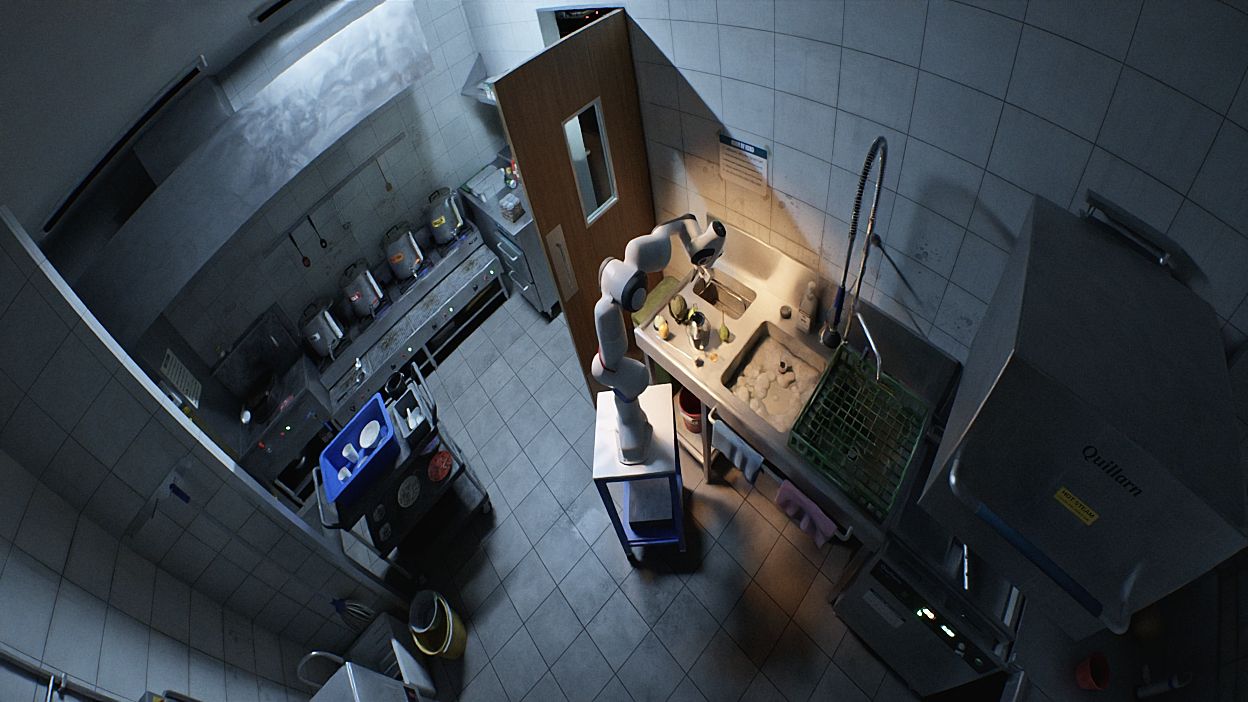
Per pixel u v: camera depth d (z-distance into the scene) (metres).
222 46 1.494
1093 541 0.550
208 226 1.841
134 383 0.925
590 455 2.908
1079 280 0.637
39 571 0.578
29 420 0.633
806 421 1.697
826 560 2.120
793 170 1.664
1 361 0.530
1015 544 0.684
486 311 4.121
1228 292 0.427
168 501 1.116
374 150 3.239
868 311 1.663
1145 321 0.521
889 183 1.315
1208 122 0.372
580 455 2.927
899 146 1.210
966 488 0.843
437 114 3.527
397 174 3.483
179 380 2.202
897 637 1.451
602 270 1.424
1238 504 0.269
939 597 1.224
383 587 2.163
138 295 1.607
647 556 2.414
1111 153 0.624
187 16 0.783
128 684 0.745
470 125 3.808
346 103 2.226
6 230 0.481
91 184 1.321
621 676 2.054
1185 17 0.340
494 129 4.008
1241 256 0.375
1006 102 0.834
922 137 1.122
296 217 2.942
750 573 2.205
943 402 1.528
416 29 2.346
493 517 2.793
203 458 1.200
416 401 2.339
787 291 2.046
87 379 0.785
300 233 3.016
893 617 1.412
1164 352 0.469
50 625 0.552
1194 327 0.456
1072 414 0.529
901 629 1.399
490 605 2.434
